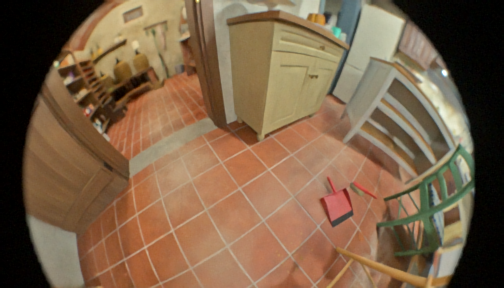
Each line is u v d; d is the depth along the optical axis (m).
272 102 0.646
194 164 0.837
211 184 0.762
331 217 0.655
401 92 0.393
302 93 0.724
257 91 0.612
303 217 0.665
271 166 0.839
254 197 0.725
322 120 1.176
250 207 0.694
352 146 0.994
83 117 0.288
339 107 1.424
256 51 0.420
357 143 1.027
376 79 0.470
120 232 0.548
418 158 0.574
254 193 0.738
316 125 1.112
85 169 0.355
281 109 0.749
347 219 0.647
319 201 0.714
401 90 0.380
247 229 0.632
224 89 0.775
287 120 0.903
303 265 0.530
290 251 0.572
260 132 0.844
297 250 0.573
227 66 0.634
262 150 0.910
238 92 0.770
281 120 0.855
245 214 0.673
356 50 0.755
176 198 0.706
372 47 0.523
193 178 0.782
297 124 1.097
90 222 0.494
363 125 0.793
